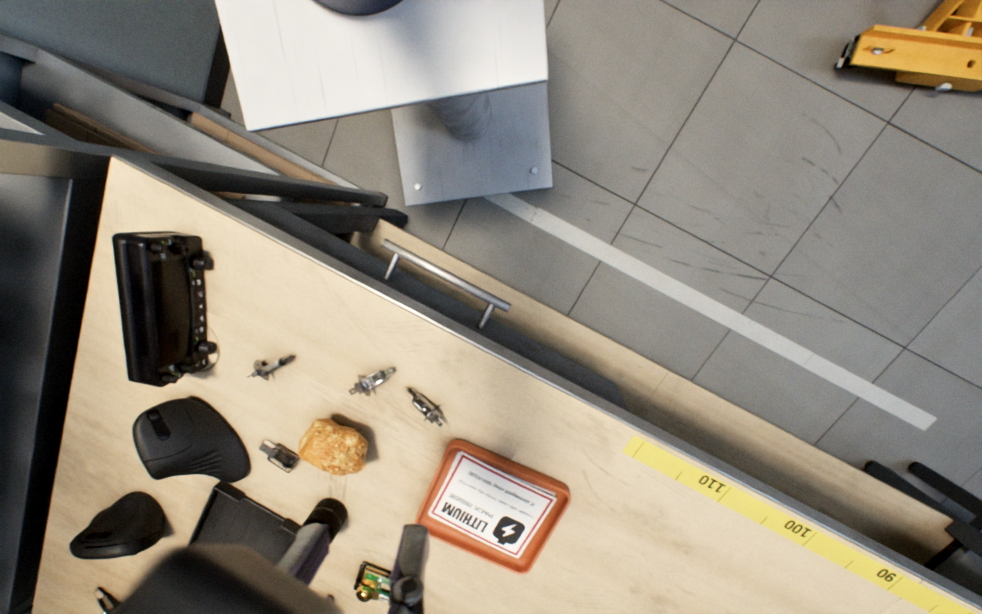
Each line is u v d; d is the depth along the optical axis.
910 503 0.996
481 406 0.386
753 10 0.973
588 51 1.040
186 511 0.475
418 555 0.170
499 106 1.088
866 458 1.240
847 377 1.180
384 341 0.381
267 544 0.467
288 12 0.401
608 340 0.981
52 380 0.460
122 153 0.418
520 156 1.116
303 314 0.384
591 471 0.390
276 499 0.452
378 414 0.404
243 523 0.463
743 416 0.990
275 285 0.379
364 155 1.184
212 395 0.424
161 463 0.381
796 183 1.060
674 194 1.106
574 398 0.373
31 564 0.572
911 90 0.976
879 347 1.146
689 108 1.045
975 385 1.143
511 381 0.375
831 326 1.147
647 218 1.132
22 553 0.546
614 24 1.016
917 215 1.046
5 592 0.563
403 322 0.373
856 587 0.388
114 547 0.426
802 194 1.066
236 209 0.389
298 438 0.425
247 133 1.093
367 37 0.398
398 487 0.426
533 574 0.434
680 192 1.102
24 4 0.712
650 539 0.403
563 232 1.171
